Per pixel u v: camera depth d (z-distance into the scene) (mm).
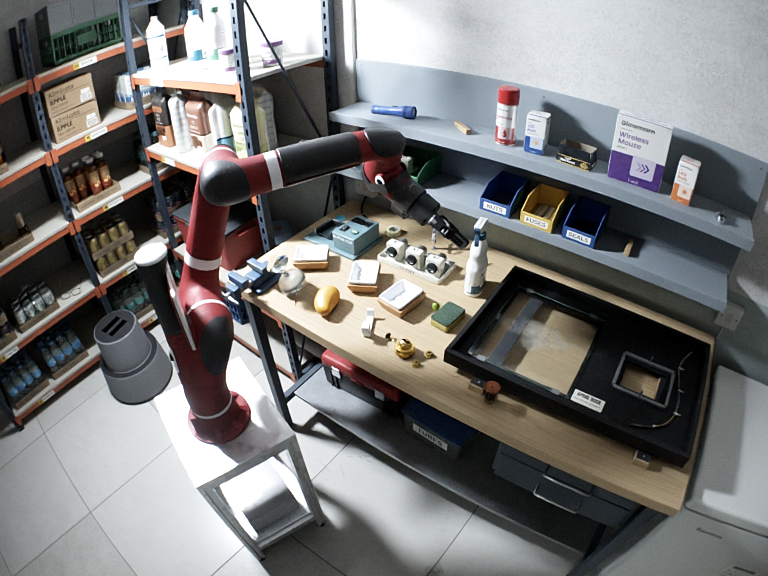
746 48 816
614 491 913
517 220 1379
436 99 1509
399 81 1557
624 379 1157
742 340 1204
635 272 1188
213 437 1214
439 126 1454
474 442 1782
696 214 1013
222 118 1660
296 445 1280
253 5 1776
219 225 1155
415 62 1492
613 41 1062
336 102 1763
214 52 1528
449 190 1537
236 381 1405
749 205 1009
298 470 1353
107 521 1557
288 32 1748
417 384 1186
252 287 1492
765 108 860
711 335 1263
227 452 1187
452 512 1723
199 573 1438
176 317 1004
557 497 1136
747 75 853
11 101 1692
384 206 1938
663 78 1026
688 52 938
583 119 1234
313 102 1875
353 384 1930
